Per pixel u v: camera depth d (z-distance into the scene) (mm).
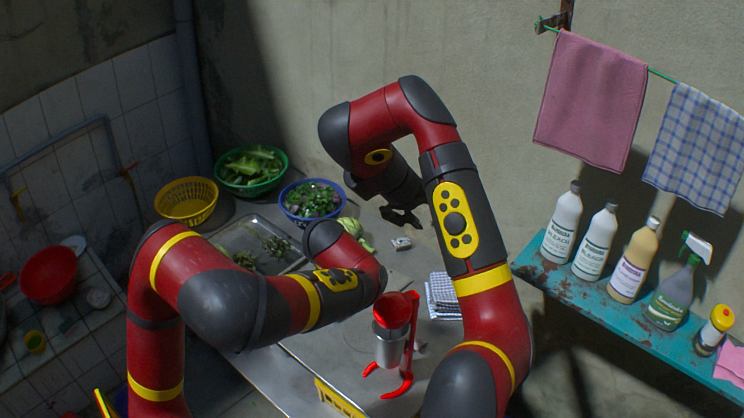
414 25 1297
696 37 772
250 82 1981
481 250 674
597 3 910
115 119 2113
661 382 1214
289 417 1738
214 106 2292
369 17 1391
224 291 567
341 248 958
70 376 1732
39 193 1918
